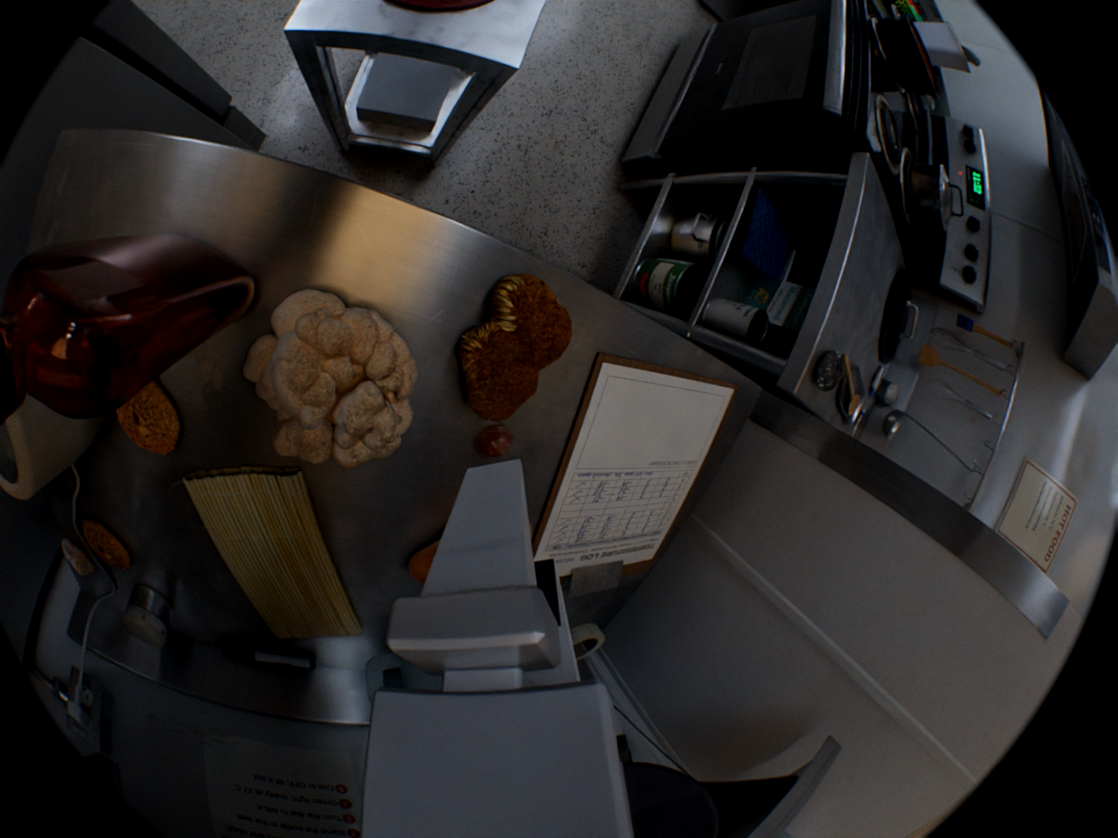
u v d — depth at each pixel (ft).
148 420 0.575
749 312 2.171
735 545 1.576
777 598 1.284
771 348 2.992
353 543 0.995
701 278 2.891
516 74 2.879
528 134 3.241
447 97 2.415
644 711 1.573
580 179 3.661
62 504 0.424
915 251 2.003
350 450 0.746
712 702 1.292
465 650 0.172
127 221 0.398
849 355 1.845
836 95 1.233
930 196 1.421
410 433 0.938
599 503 1.321
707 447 1.467
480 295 0.871
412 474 0.987
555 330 0.877
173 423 0.614
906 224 1.780
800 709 0.920
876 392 2.392
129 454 0.579
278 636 0.969
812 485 1.336
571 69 3.028
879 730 0.541
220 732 0.575
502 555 0.250
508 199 3.479
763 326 2.241
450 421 0.971
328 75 1.165
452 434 0.989
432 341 0.869
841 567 1.090
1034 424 0.943
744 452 1.694
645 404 1.212
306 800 0.525
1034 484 0.835
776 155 2.048
